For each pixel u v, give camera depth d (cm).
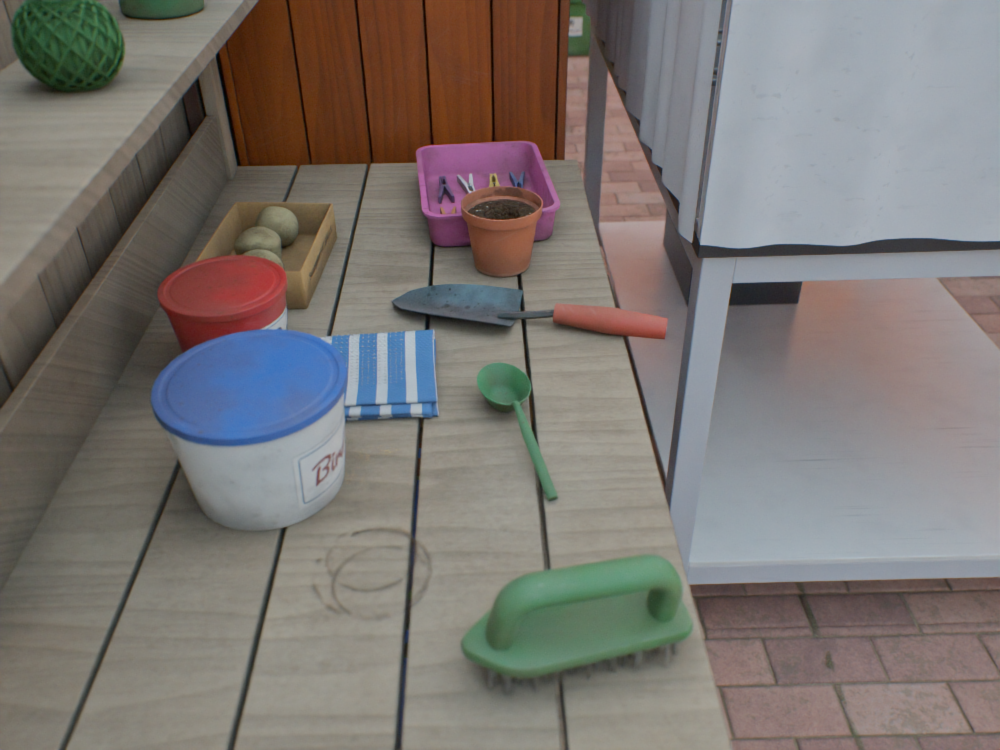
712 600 180.1
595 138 248.6
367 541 75.1
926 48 106.1
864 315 223.0
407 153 149.4
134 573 73.2
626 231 262.7
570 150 378.8
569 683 63.6
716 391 197.7
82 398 85.9
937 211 118.3
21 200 54.5
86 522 77.5
